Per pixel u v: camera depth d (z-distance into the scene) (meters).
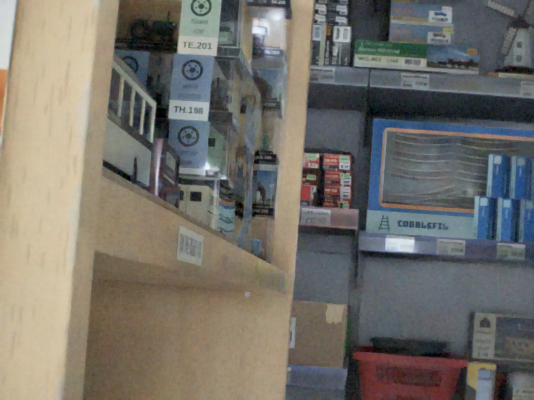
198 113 0.767
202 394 1.006
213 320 1.012
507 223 2.354
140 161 0.395
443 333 2.699
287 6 0.979
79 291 0.241
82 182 0.238
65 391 0.234
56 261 0.235
